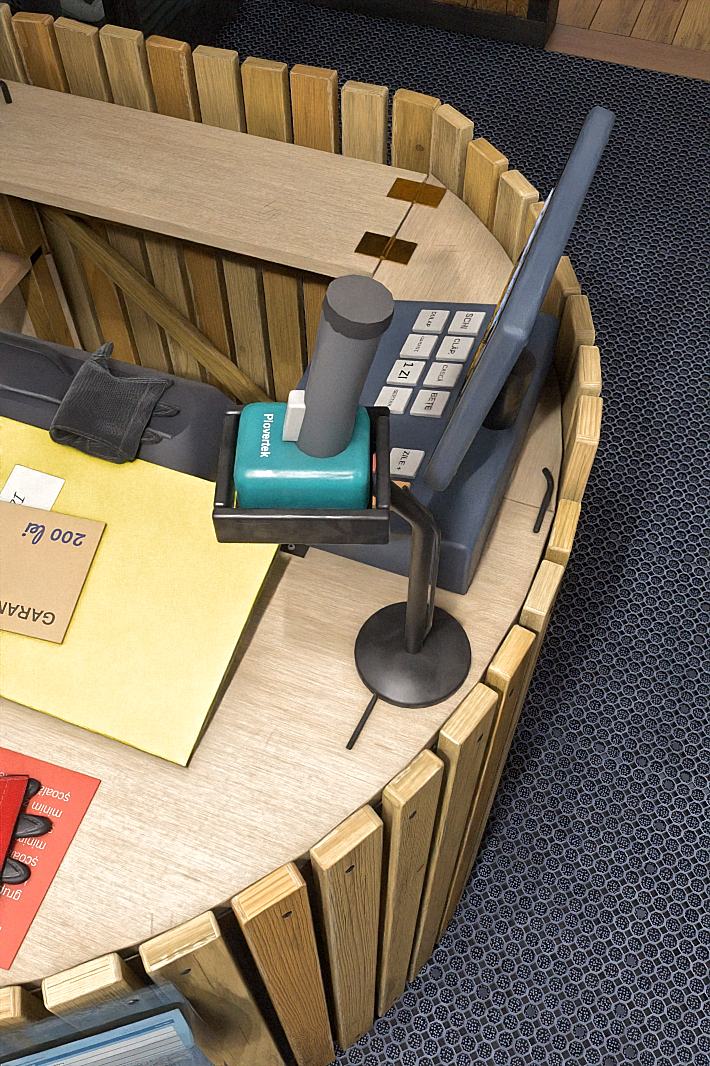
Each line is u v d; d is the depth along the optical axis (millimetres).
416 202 1195
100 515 872
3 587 851
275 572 896
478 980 1656
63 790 779
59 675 820
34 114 1311
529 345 952
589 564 2115
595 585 2085
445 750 807
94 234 1570
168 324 1659
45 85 1380
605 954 1663
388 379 954
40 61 1350
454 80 3177
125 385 917
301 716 815
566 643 2007
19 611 841
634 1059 1573
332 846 740
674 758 1865
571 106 3079
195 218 1184
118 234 1562
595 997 1626
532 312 647
